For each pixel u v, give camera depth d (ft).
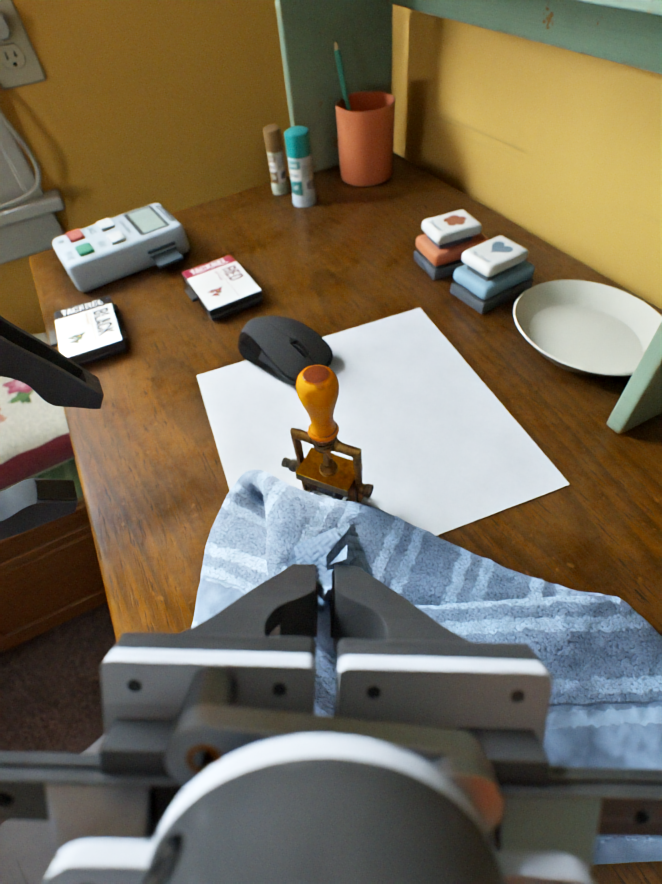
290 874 0.181
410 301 1.828
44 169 2.826
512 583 1.096
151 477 1.417
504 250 1.682
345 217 2.270
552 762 0.876
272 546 1.039
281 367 1.548
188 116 2.972
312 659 0.330
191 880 0.193
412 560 1.102
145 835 0.271
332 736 0.243
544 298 1.705
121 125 2.852
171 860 0.209
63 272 2.185
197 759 0.266
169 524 1.311
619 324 1.622
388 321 1.761
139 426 1.548
